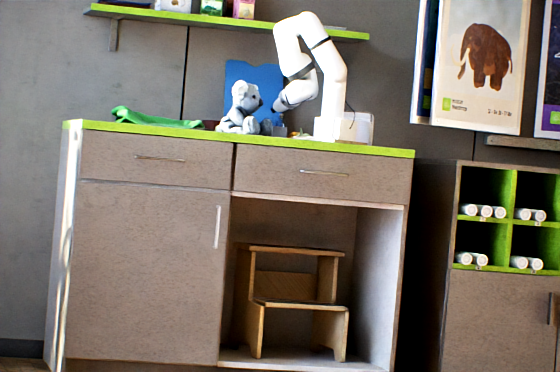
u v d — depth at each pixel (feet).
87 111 20.077
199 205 18.452
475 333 19.597
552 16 21.292
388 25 20.987
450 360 19.531
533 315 19.773
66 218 18.784
